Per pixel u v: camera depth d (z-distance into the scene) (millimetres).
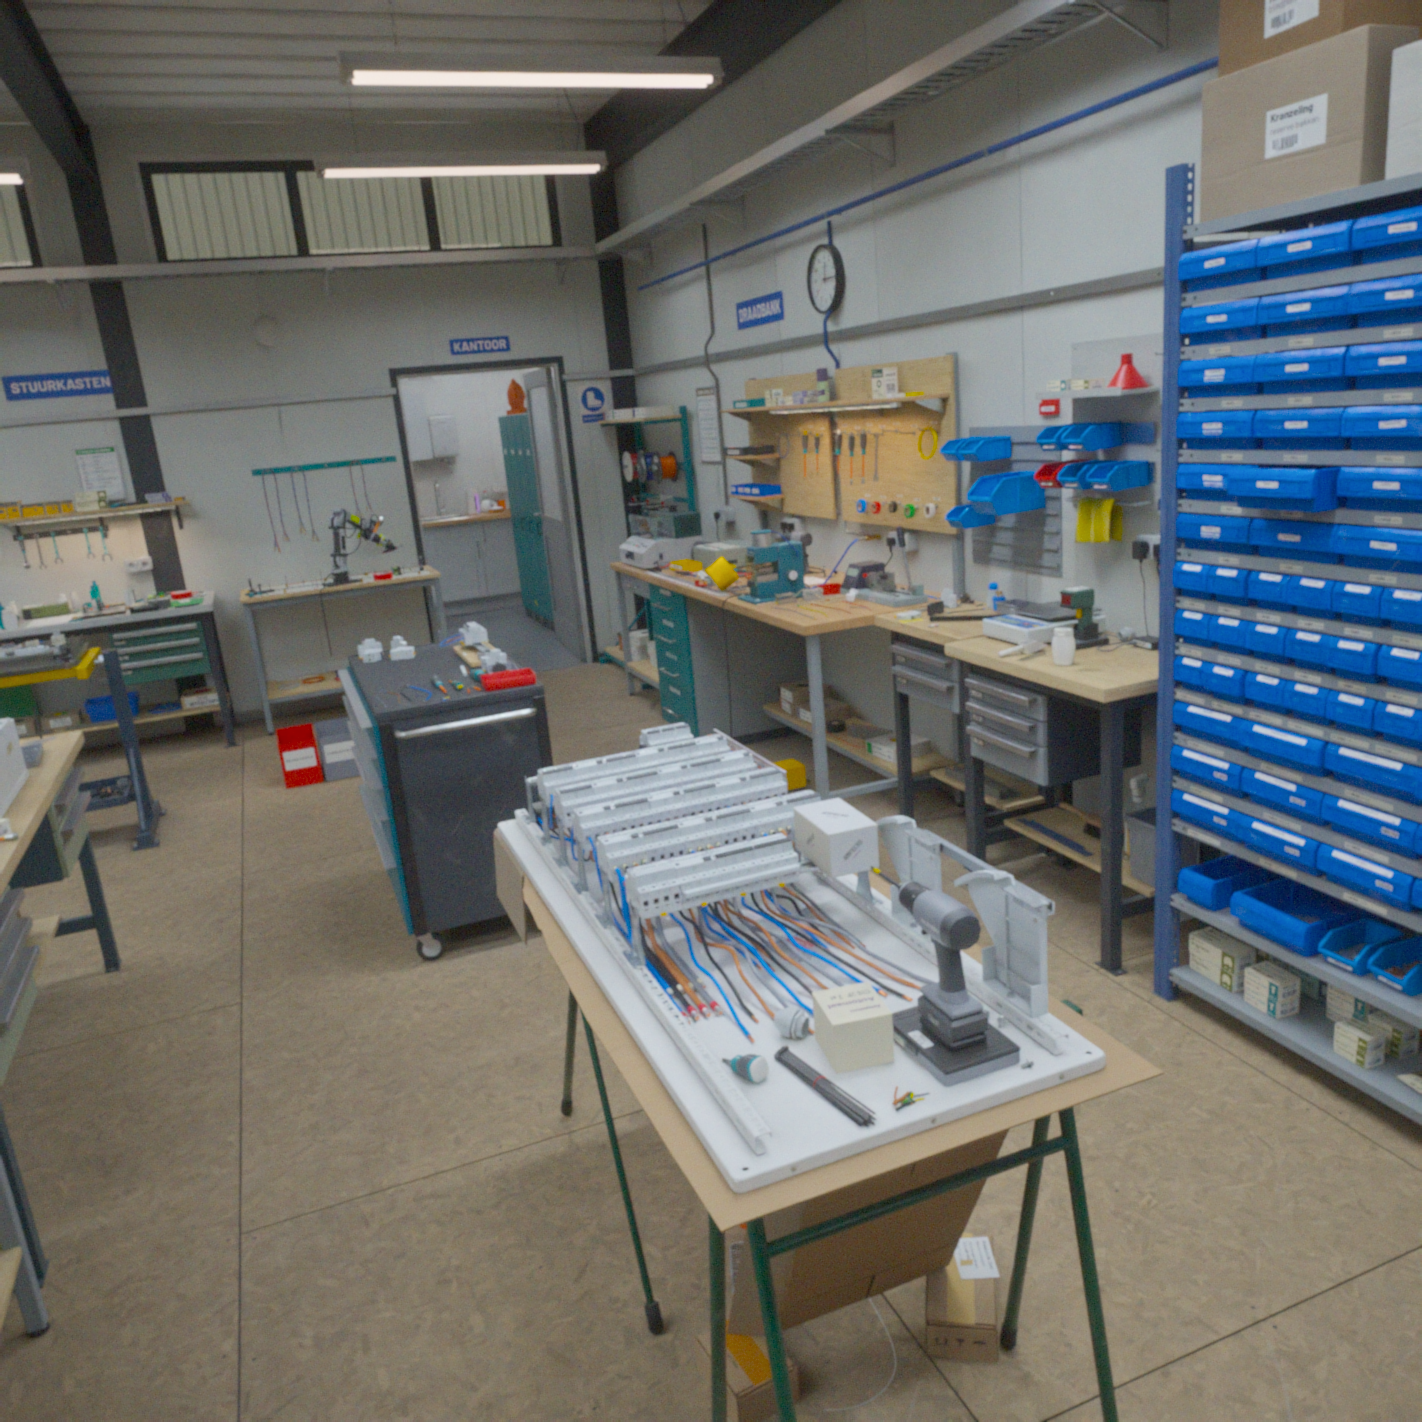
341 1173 2844
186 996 3838
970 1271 2245
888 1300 2295
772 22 5117
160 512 7115
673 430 7498
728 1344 2124
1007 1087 1554
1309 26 2393
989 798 4326
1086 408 3789
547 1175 2766
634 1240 2284
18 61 4531
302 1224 2672
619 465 8127
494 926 4156
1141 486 3618
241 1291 2479
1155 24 3262
